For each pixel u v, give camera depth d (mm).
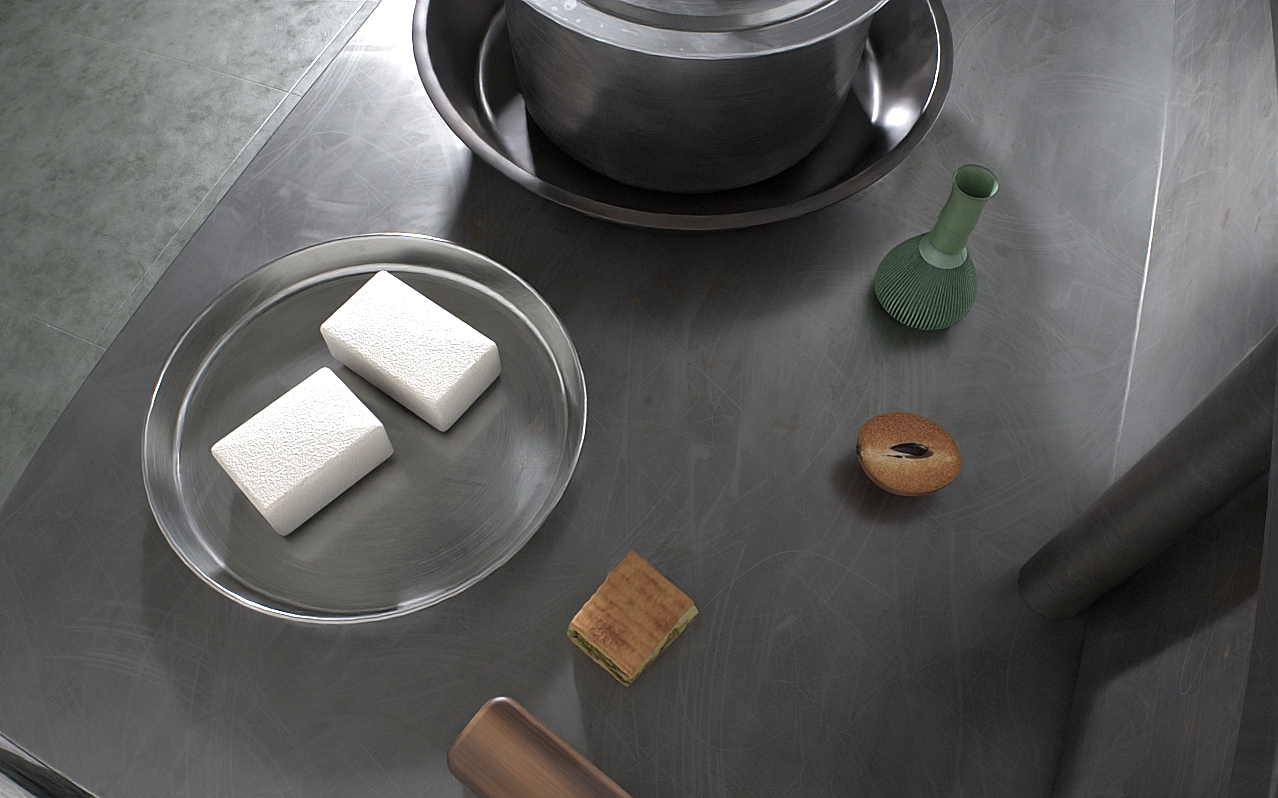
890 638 573
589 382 647
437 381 597
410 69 778
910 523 608
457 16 759
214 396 630
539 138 746
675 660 561
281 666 551
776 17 601
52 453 607
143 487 599
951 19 833
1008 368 665
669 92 620
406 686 548
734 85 617
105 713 532
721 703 551
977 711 554
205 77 1807
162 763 521
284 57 1836
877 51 795
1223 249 564
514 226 707
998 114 780
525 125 752
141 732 529
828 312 682
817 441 633
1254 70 588
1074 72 809
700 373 654
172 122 1750
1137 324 687
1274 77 546
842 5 604
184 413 622
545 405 636
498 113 757
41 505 589
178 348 619
